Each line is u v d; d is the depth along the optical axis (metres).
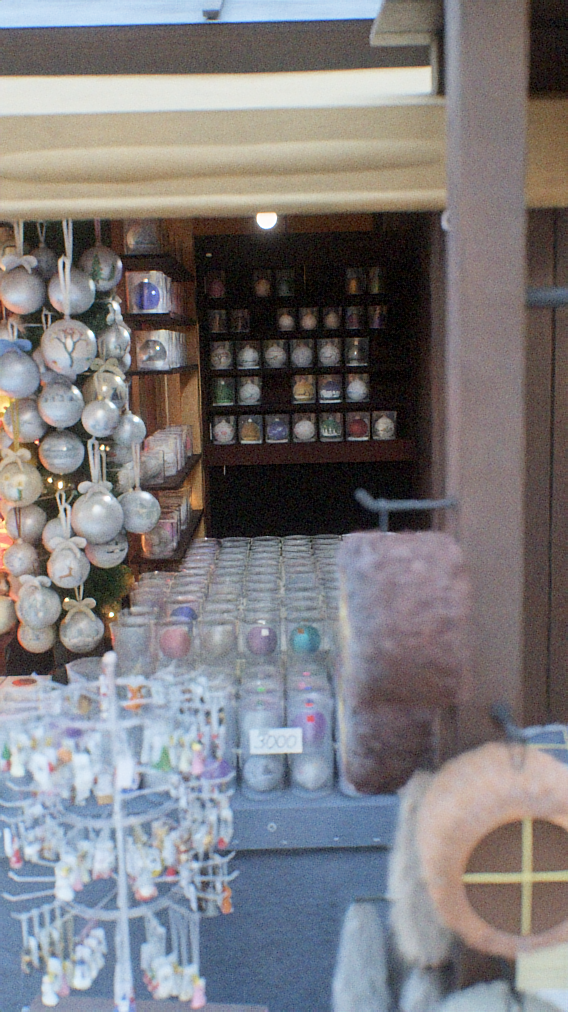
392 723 1.274
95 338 2.282
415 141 1.368
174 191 1.379
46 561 2.336
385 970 1.366
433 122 1.365
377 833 1.847
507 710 1.100
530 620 1.723
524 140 1.008
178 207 1.372
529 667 1.736
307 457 3.610
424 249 3.329
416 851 1.139
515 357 1.042
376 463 3.629
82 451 2.232
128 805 1.863
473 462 1.059
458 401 1.050
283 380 3.721
